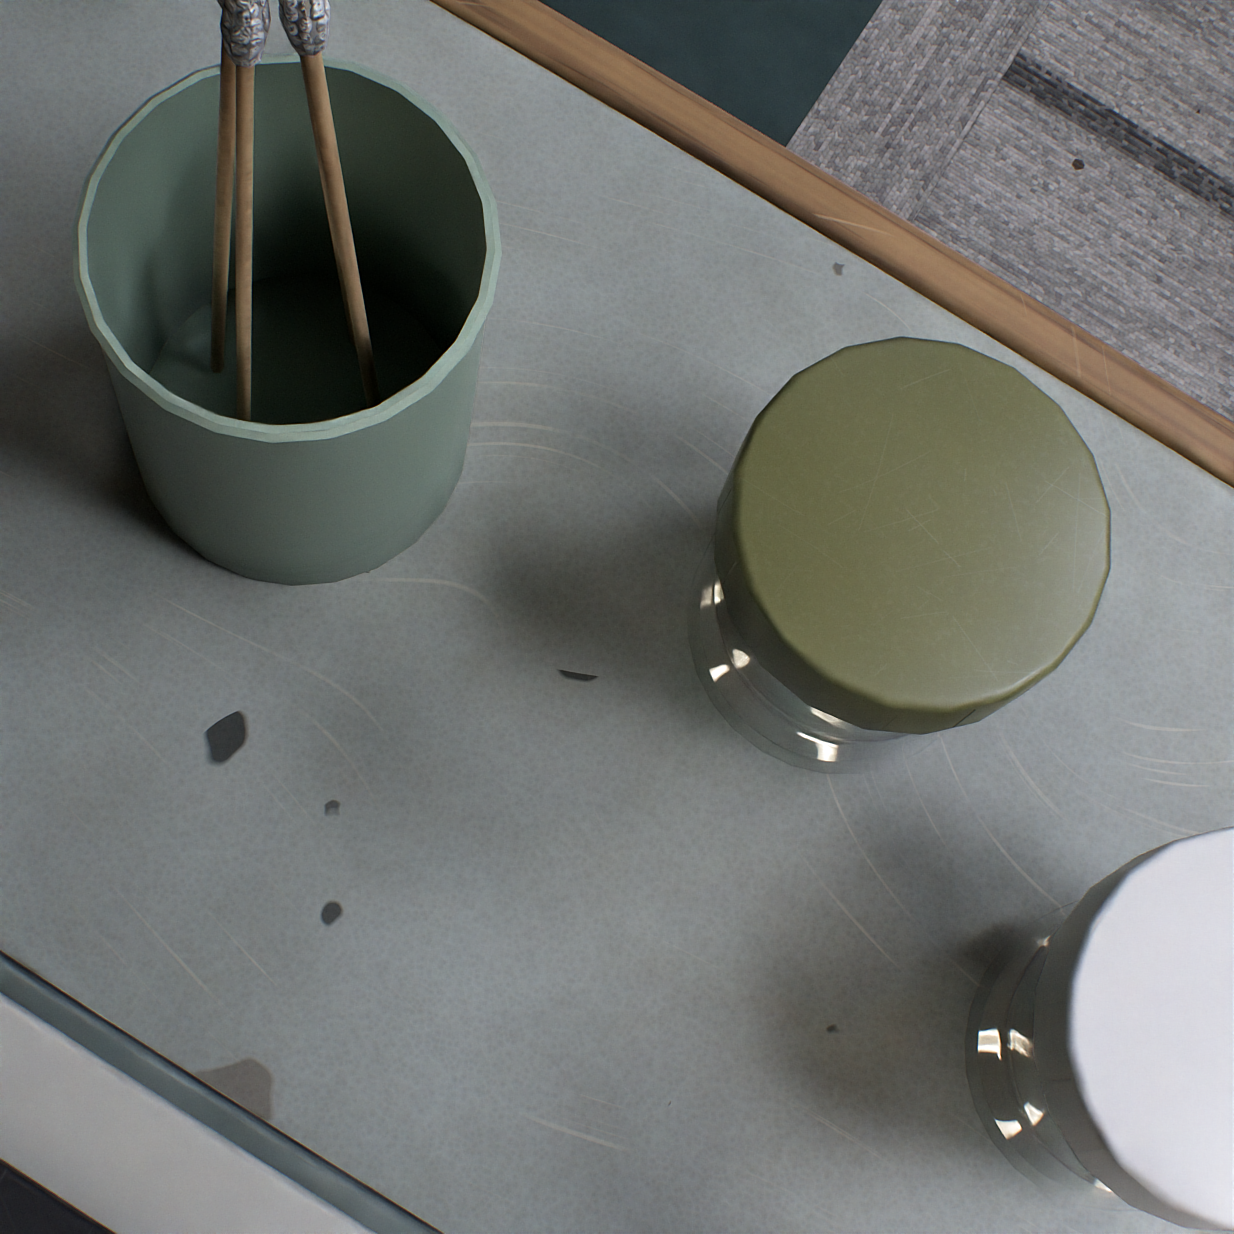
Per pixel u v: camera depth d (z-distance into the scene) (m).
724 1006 0.361
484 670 0.371
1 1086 0.199
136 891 0.354
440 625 0.372
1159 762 0.382
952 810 0.375
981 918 0.370
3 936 0.349
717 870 0.367
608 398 0.387
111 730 0.361
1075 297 1.365
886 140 1.378
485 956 0.358
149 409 0.305
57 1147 0.198
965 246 1.365
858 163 1.372
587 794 0.368
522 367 0.387
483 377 0.385
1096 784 0.379
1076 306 1.364
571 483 0.382
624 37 1.374
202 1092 0.203
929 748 0.377
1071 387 0.400
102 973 0.350
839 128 1.377
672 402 0.388
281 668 0.367
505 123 0.399
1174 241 1.385
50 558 0.367
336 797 0.362
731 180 0.402
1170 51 1.424
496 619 0.374
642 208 0.398
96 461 0.372
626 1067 0.356
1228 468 0.399
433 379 0.299
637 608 0.377
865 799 0.373
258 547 0.349
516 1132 0.351
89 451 0.373
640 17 1.377
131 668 0.364
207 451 0.308
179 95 0.307
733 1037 0.360
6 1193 0.192
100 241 0.310
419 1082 0.352
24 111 0.388
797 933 0.366
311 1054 0.351
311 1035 0.351
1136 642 0.387
